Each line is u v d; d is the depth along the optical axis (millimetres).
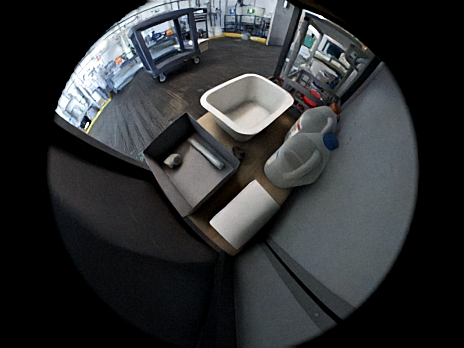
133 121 699
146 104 750
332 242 118
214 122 486
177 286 118
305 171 194
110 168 196
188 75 858
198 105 724
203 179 418
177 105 727
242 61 966
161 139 360
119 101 825
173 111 711
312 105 398
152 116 704
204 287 162
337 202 177
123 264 69
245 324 58
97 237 55
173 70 921
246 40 1457
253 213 310
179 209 290
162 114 706
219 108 446
